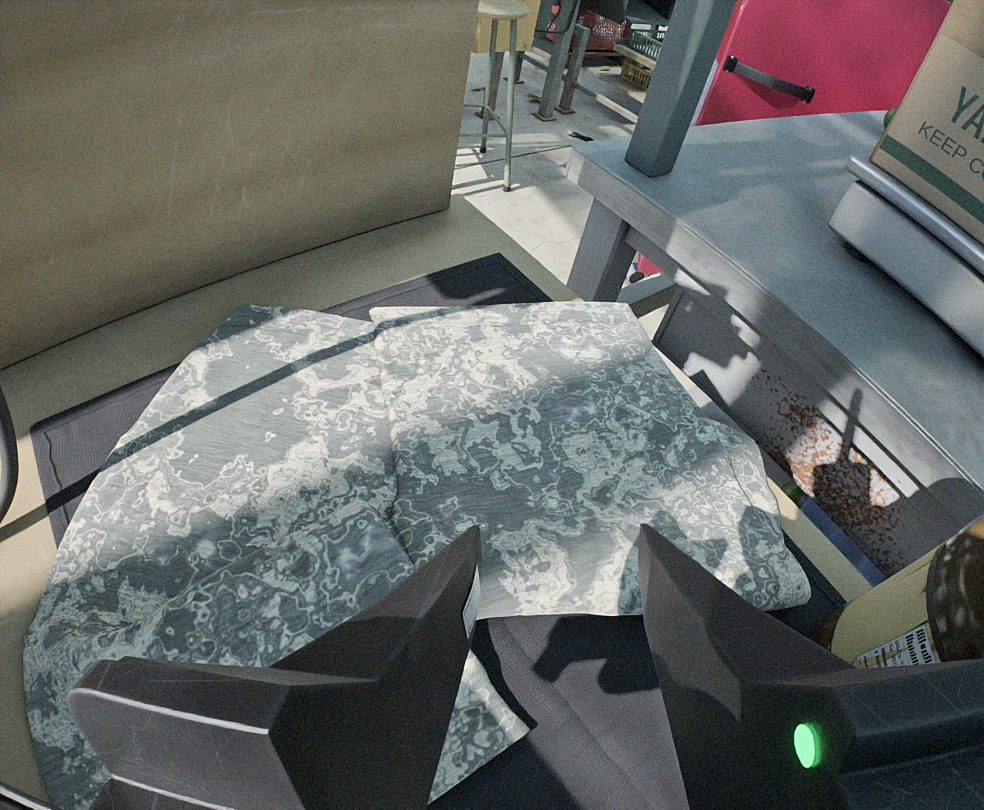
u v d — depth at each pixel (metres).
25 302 0.220
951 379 0.331
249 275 0.302
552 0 2.086
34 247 0.207
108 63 0.178
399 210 0.345
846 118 0.713
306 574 0.181
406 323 0.284
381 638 0.079
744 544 0.225
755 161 0.491
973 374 0.342
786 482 1.050
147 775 0.051
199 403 0.237
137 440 0.219
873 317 0.356
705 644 0.077
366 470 0.230
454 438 0.244
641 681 0.197
